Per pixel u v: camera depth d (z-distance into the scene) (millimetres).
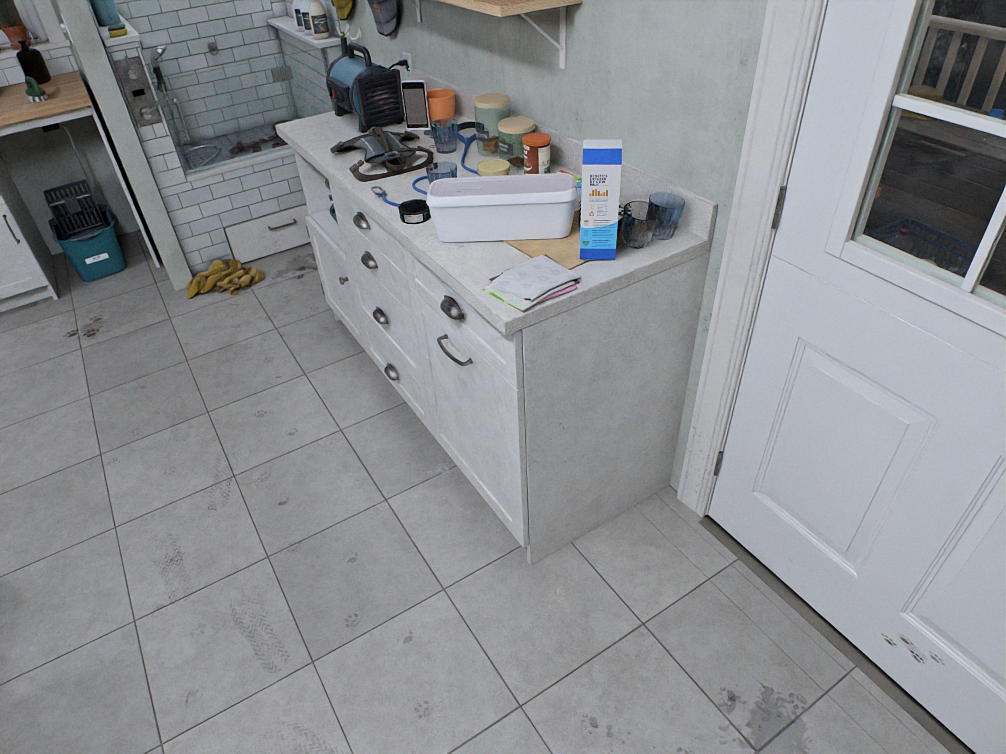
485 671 1691
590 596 1844
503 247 1579
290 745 1567
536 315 1377
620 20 1549
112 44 2624
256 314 3063
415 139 2193
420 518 2089
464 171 1956
